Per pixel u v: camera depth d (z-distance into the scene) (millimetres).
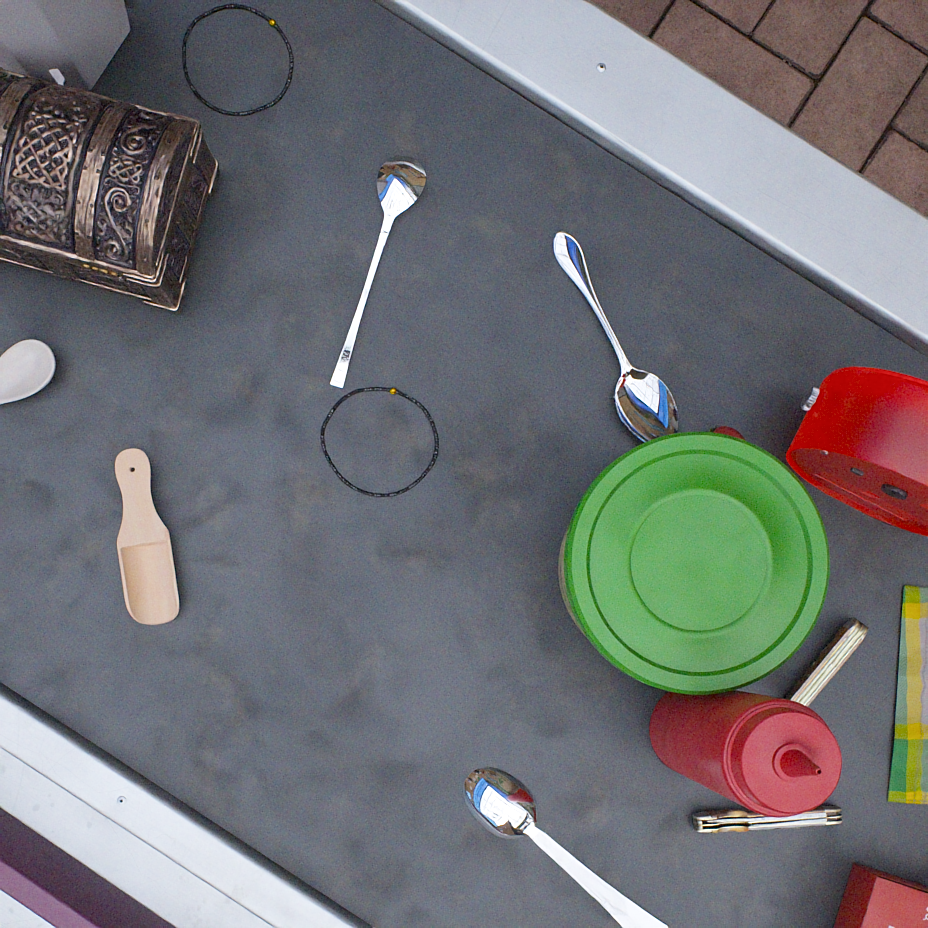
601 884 723
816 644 730
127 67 740
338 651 729
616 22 730
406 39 741
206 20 741
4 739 714
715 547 622
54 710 727
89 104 644
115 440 733
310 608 730
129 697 728
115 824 731
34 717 716
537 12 730
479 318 736
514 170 739
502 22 730
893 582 732
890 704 729
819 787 557
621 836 726
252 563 730
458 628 730
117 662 728
